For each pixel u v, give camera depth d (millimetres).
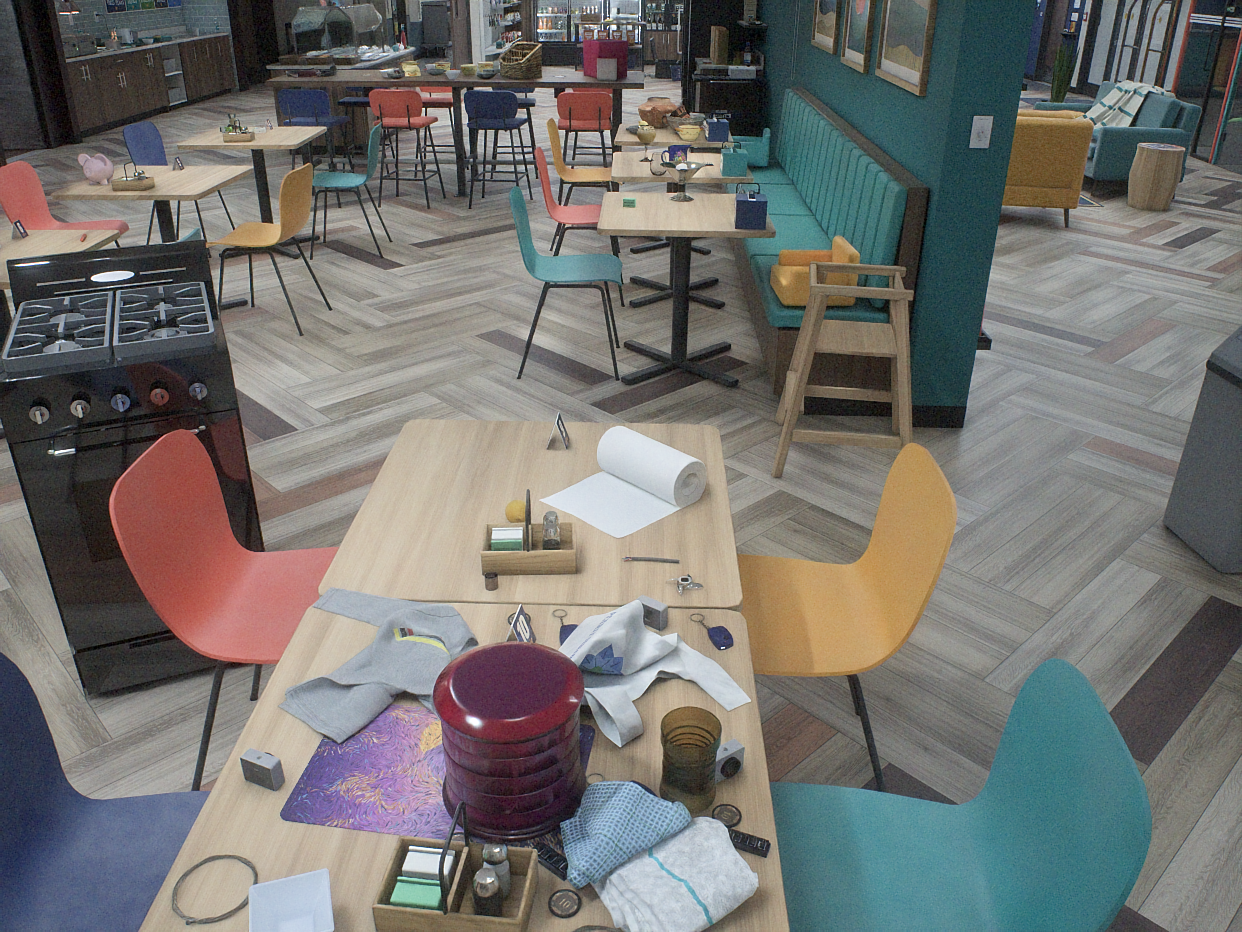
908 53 4114
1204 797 2289
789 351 4119
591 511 1974
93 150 10189
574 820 1240
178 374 2282
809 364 3565
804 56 6978
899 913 1483
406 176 8909
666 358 4753
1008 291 5930
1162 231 7420
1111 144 8283
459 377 4591
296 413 4209
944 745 2449
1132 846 1197
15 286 2564
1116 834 1243
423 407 4278
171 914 1122
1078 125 7051
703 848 1172
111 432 2273
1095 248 6907
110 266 2654
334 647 1574
